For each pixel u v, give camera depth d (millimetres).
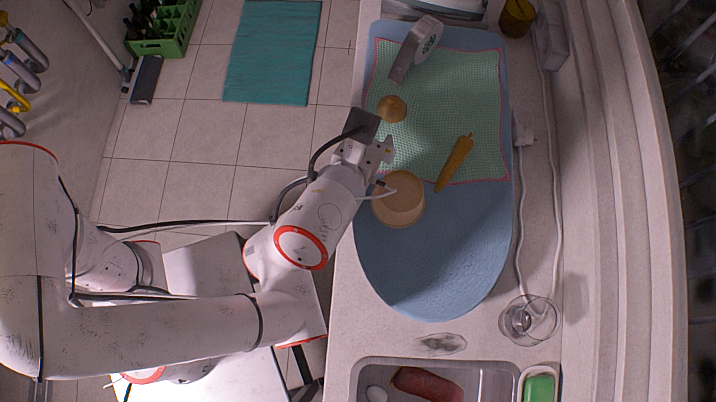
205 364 866
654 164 666
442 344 811
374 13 1022
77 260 483
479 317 825
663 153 651
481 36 917
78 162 1643
